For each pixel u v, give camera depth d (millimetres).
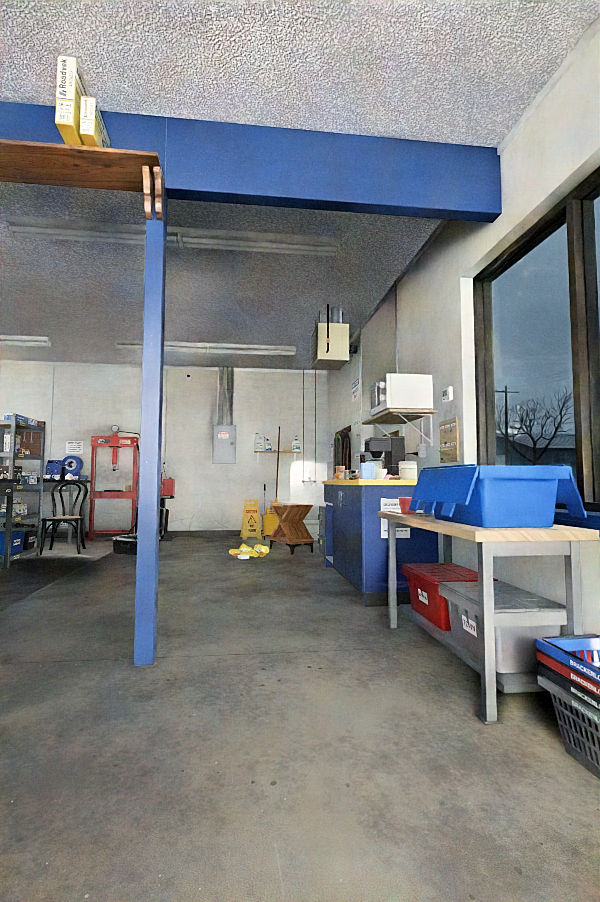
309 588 3751
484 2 1795
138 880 996
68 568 4574
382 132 2463
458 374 3036
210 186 2362
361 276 4182
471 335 3006
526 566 2290
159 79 2144
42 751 1471
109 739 1541
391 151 2493
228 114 2347
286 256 3818
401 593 3235
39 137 2277
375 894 964
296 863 1042
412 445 3839
